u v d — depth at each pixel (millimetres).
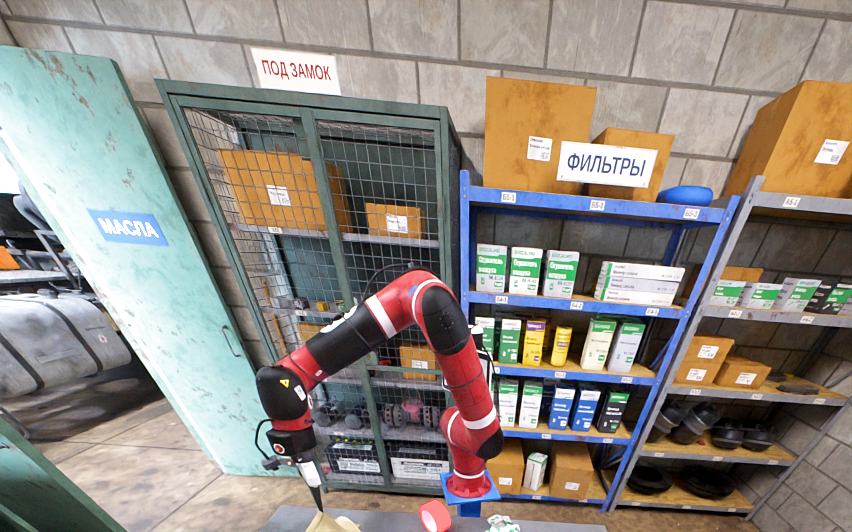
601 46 1320
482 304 1969
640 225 1690
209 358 1969
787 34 1291
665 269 1499
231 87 1138
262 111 1176
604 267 1560
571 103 1203
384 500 2478
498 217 1691
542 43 1318
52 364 2673
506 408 2010
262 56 1089
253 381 2078
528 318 1723
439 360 714
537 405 1988
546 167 1318
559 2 1253
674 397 2350
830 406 2025
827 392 1938
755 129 1386
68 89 1261
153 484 2444
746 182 1408
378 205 1420
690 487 2499
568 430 2110
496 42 1319
